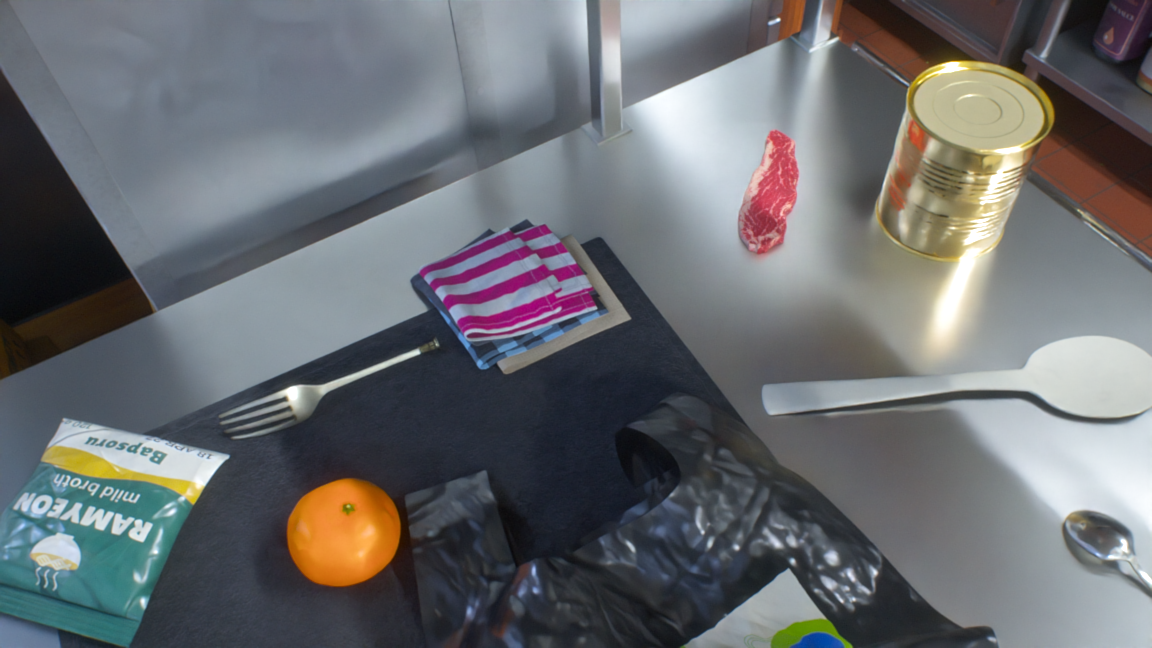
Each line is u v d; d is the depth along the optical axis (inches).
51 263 71.84
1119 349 26.44
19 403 28.05
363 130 31.36
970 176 26.50
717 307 28.68
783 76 35.31
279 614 23.36
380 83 30.44
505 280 28.76
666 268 29.78
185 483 24.87
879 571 23.11
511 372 27.43
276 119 29.36
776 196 30.84
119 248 29.54
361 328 29.03
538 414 26.52
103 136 26.83
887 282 28.88
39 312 69.25
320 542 22.42
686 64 37.28
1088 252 29.13
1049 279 28.57
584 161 33.08
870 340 27.58
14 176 65.73
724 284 29.23
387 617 23.14
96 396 28.04
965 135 26.31
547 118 35.36
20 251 69.84
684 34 36.09
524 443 25.96
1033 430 25.41
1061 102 91.90
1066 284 28.41
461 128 33.51
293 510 23.40
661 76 37.01
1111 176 85.33
